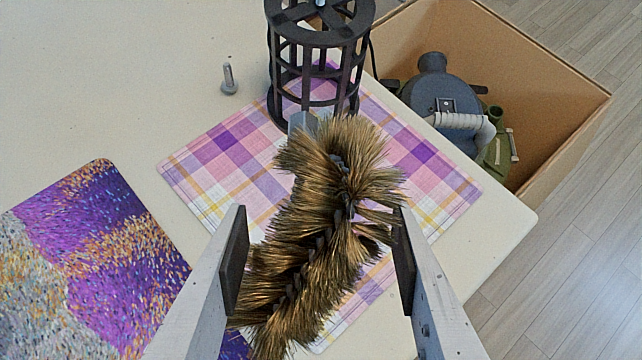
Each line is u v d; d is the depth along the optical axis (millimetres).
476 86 969
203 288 105
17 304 396
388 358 395
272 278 139
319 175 119
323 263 117
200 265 113
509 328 1023
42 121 494
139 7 588
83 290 405
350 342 400
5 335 383
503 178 906
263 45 568
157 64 543
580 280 1089
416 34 1001
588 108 845
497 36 904
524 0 1583
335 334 400
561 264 1106
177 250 428
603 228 1161
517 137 1025
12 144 477
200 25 579
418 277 111
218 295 114
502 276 1082
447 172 490
